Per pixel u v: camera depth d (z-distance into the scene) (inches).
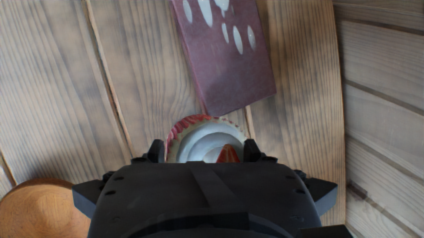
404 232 15.88
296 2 14.67
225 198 4.49
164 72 13.77
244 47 13.76
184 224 3.92
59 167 13.44
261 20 14.40
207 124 10.71
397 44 13.18
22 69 11.82
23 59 11.73
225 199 4.44
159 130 14.44
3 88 11.75
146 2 12.69
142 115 14.01
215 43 13.33
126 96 13.55
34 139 12.75
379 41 14.18
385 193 16.83
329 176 18.45
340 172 18.66
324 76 16.32
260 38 13.87
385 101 15.04
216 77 13.77
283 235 3.99
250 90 14.43
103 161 14.01
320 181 8.15
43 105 12.51
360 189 19.55
